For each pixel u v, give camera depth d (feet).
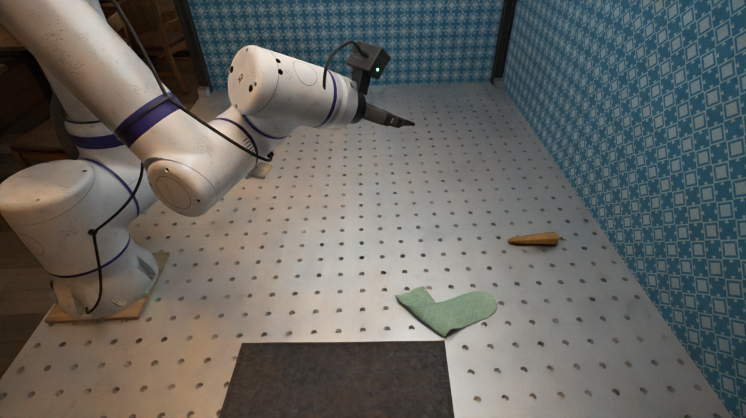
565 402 2.329
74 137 2.571
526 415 2.275
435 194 3.858
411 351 2.573
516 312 2.810
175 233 3.471
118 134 1.806
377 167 4.225
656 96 2.744
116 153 2.639
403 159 4.339
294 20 5.261
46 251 2.427
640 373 2.459
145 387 2.442
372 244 3.343
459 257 3.220
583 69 3.640
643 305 2.845
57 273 2.557
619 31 3.111
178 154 1.838
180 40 12.336
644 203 2.905
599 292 2.937
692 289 2.500
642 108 2.887
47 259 2.474
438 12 5.283
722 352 2.303
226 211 3.693
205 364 2.533
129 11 14.094
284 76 1.912
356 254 3.257
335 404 2.319
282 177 4.102
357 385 2.404
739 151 2.150
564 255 3.225
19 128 10.914
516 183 3.982
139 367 2.522
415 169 4.189
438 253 3.256
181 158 1.833
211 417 2.284
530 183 3.980
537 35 4.566
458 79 5.874
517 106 5.245
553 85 4.228
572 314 2.793
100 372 2.499
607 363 2.511
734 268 2.206
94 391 2.407
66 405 2.344
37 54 1.669
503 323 2.742
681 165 2.550
